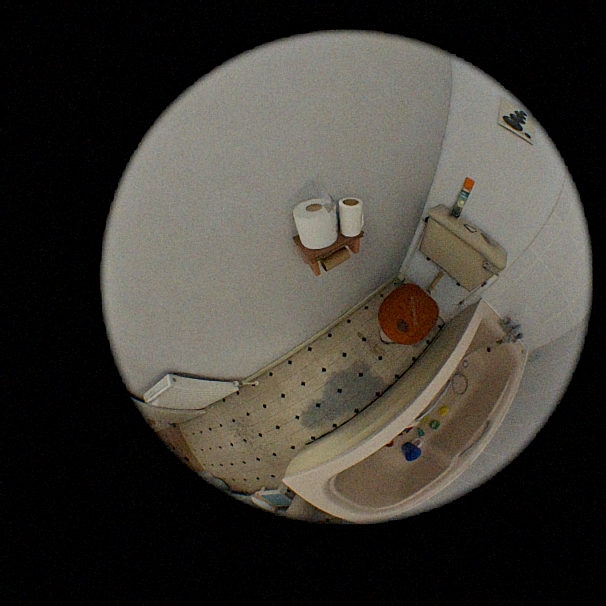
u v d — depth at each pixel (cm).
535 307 41.0
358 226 39.9
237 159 18.9
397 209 69.3
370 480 31.6
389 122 30.4
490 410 38.5
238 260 34.7
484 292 75.9
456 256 69.1
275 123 17.8
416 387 60.0
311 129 23.1
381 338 118.6
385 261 105.7
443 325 121.8
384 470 40.0
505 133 18.6
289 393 91.1
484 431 28.2
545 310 33.6
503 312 65.4
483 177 44.9
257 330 60.7
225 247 29.7
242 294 42.7
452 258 72.2
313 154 28.5
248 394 85.7
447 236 67.8
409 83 18.4
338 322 126.7
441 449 38.2
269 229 35.8
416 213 86.5
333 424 77.5
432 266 110.1
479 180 47.8
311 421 78.2
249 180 23.8
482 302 76.8
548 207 19.1
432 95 23.8
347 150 32.5
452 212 64.3
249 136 16.9
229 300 40.0
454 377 80.2
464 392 70.1
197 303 31.0
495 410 36.0
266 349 78.6
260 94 10.6
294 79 10.8
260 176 24.9
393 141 37.3
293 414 80.7
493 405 39.9
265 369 96.3
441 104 28.6
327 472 28.0
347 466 30.7
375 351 112.6
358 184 44.0
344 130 27.2
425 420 61.7
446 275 101.7
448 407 66.6
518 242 43.8
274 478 35.4
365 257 81.9
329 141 27.9
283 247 43.0
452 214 64.7
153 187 7.9
